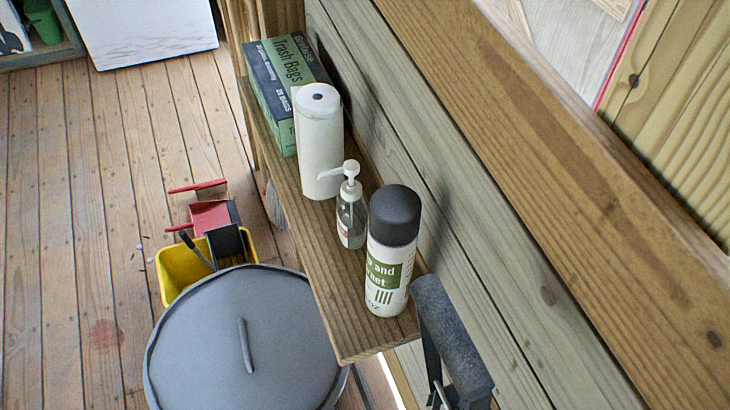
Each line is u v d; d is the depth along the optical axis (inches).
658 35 13.39
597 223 16.14
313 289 33.18
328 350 58.07
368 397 72.40
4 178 107.21
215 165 110.52
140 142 113.95
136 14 117.97
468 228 25.26
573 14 86.63
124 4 115.44
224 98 122.80
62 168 109.12
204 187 104.01
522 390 24.48
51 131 115.33
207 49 130.52
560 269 18.74
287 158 39.53
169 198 105.08
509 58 18.18
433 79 24.42
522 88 17.93
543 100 17.01
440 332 18.00
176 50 127.76
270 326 58.99
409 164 30.65
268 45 41.50
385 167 35.26
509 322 23.82
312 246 34.94
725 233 13.12
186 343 57.88
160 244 98.62
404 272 28.36
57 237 99.06
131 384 83.05
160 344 58.26
